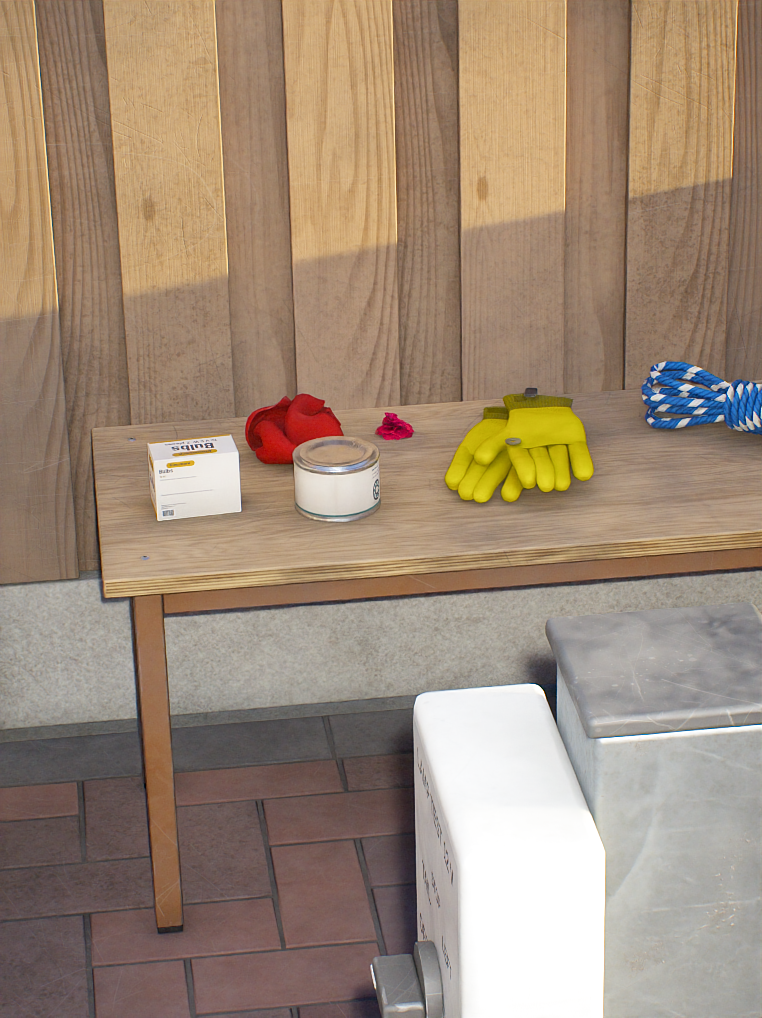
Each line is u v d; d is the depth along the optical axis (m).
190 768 3.205
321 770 3.192
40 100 2.969
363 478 2.762
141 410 3.141
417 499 2.820
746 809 1.282
